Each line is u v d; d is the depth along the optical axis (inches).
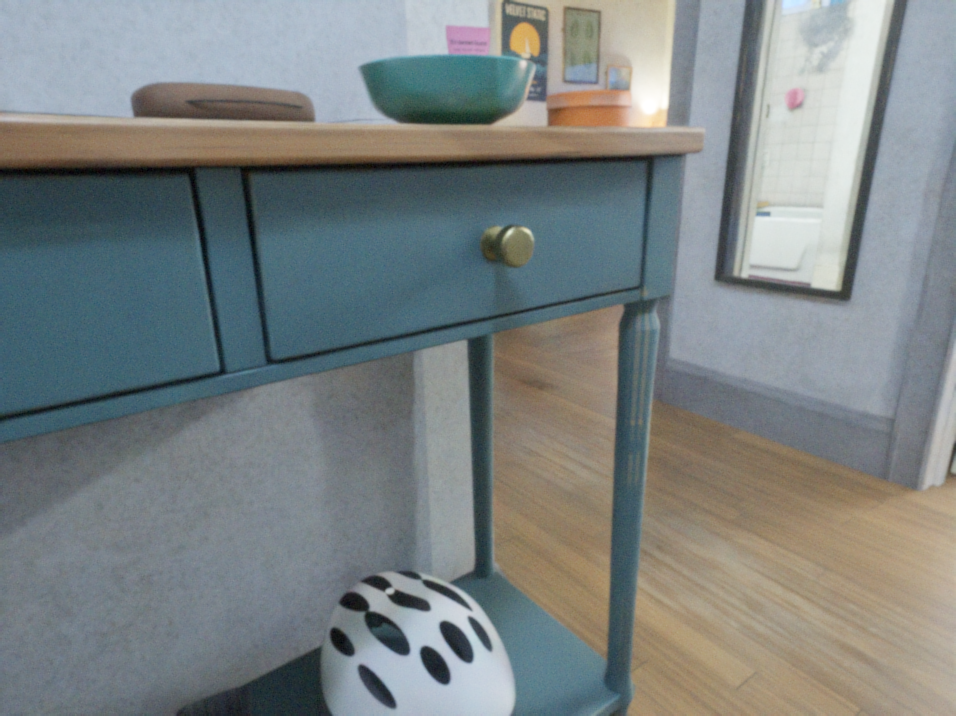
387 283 16.34
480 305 18.38
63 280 12.15
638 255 22.12
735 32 64.79
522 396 83.37
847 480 61.22
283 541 30.56
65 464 24.19
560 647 31.58
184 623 28.56
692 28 67.61
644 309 23.38
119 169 19.97
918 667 39.65
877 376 60.43
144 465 25.88
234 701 27.41
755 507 56.80
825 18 57.67
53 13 20.96
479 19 30.25
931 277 54.88
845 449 63.59
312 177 14.52
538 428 73.60
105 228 12.35
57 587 25.09
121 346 13.00
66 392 12.62
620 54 206.39
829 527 53.78
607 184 20.35
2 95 20.68
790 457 65.81
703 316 74.08
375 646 25.57
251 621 30.57
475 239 17.71
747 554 50.31
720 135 68.09
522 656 31.06
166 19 22.79
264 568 30.29
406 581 29.08
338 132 13.99
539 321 20.09
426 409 33.88
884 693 37.81
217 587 29.09
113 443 24.99
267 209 14.08
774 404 68.59
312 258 14.97
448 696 24.03
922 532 53.06
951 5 51.12
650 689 38.02
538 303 19.77
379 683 29.69
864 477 61.74
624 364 24.24
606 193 20.42
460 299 17.89
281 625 31.64
